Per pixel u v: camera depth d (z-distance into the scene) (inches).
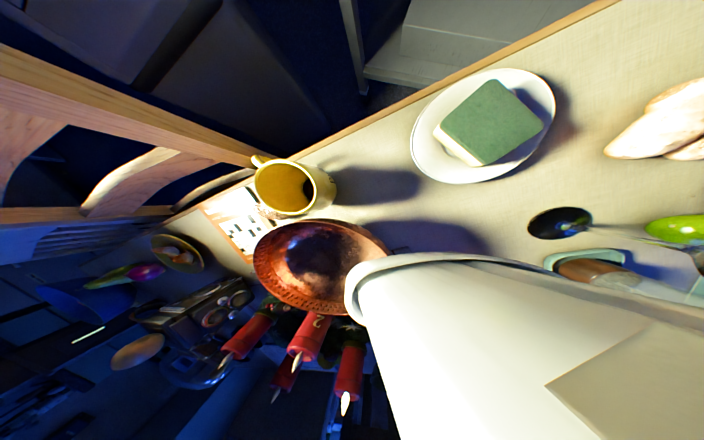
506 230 8.42
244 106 18.69
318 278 10.25
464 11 15.03
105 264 18.41
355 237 9.02
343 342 12.40
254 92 17.39
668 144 5.03
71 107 3.87
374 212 9.33
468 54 17.50
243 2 14.76
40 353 24.85
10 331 31.96
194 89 14.82
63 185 52.94
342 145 8.00
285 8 25.52
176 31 10.68
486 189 7.71
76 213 9.86
